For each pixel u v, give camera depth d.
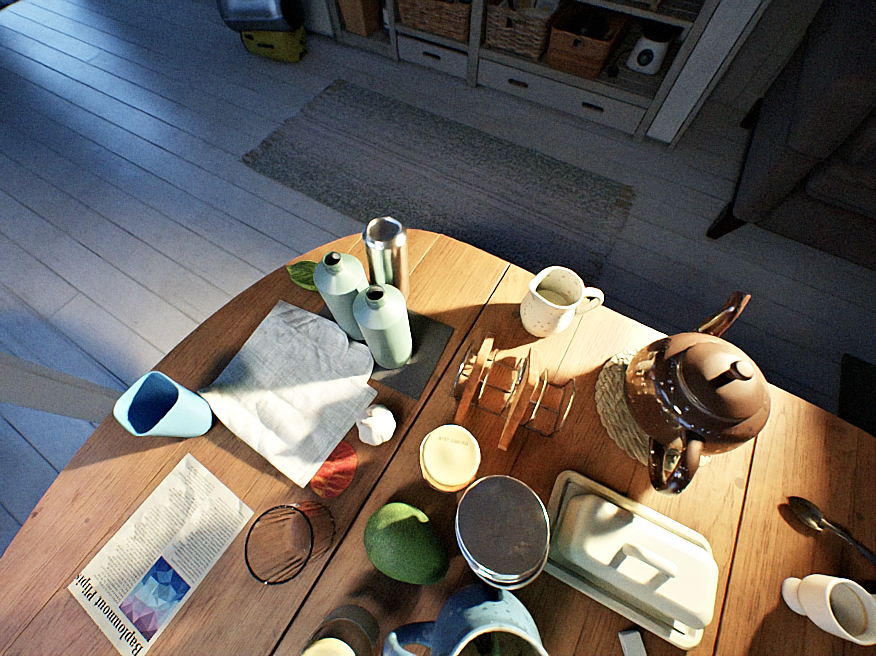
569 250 1.517
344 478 0.450
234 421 0.474
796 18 1.591
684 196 1.660
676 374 0.380
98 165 1.826
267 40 2.125
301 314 0.560
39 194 1.737
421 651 0.373
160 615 0.390
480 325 0.547
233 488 0.449
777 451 0.457
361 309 0.395
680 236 1.552
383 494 0.442
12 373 0.854
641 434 0.462
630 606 0.379
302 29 2.156
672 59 1.806
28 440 1.196
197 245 1.571
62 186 1.760
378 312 0.389
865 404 1.200
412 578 0.360
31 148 1.901
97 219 1.653
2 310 1.435
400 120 1.936
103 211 1.676
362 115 1.962
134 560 0.414
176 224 1.630
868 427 1.165
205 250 1.558
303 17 2.095
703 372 0.365
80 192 1.738
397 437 0.474
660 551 0.358
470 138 1.857
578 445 0.465
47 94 2.132
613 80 1.727
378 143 1.851
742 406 0.352
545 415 0.484
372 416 0.444
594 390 0.498
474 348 0.530
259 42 2.151
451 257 0.608
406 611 0.389
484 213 1.619
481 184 1.704
